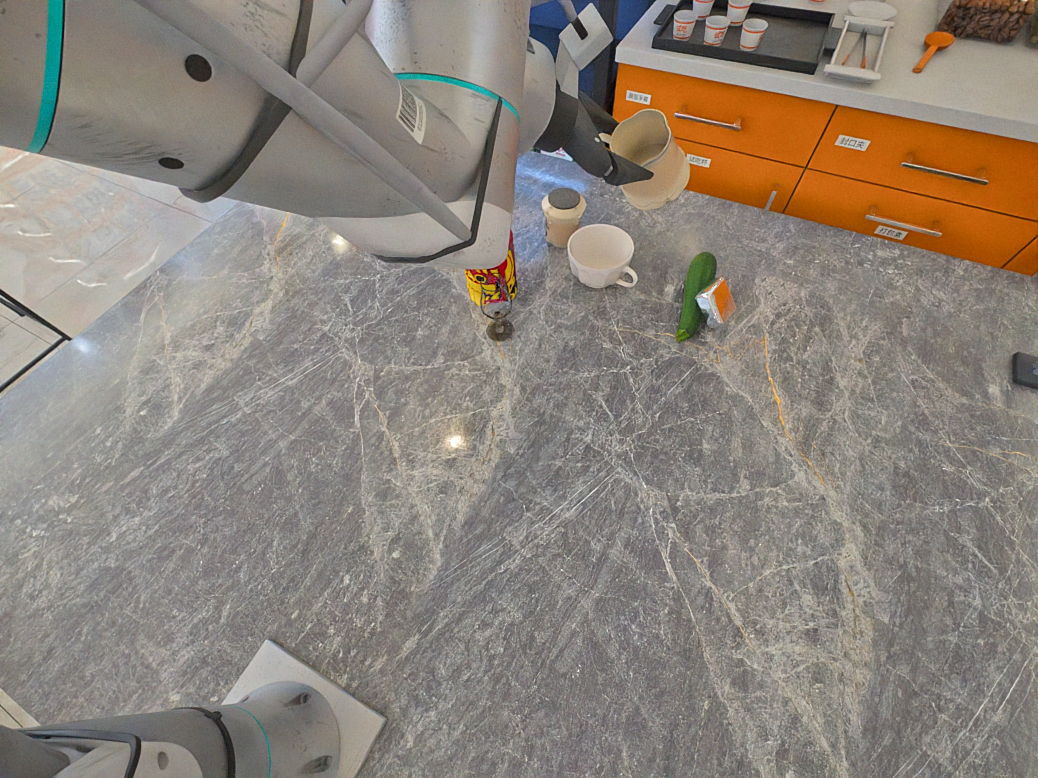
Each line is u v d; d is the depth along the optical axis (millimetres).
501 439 737
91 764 215
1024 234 972
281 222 1039
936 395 740
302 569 648
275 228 1030
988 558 613
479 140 268
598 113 517
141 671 592
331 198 227
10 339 1853
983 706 533
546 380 790
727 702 546
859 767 510
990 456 684
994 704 533
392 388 796
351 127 156
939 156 938
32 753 199
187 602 633
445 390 789
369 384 803
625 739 533
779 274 888
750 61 967
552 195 893
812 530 642
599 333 836
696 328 798
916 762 510
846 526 643
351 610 618
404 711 557
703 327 832
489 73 264
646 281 895
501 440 736
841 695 544
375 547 659
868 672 555
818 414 733
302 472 724
